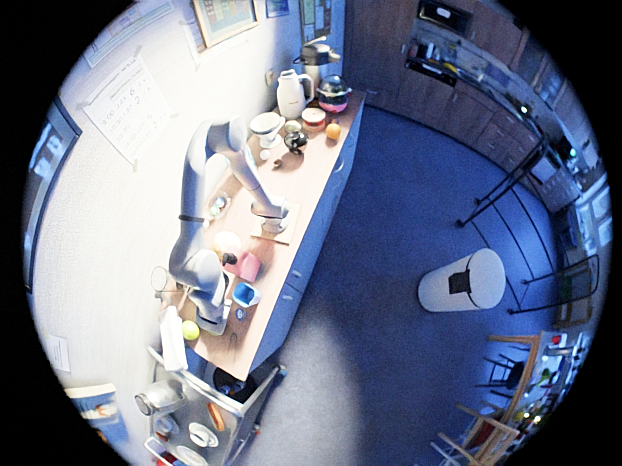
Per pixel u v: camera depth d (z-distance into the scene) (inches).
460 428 34.46
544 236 61.12
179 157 21.85
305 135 30.43
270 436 40.62
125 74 7.30
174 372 18.32
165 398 15.11
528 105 39.22
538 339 23.05
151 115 14.12
